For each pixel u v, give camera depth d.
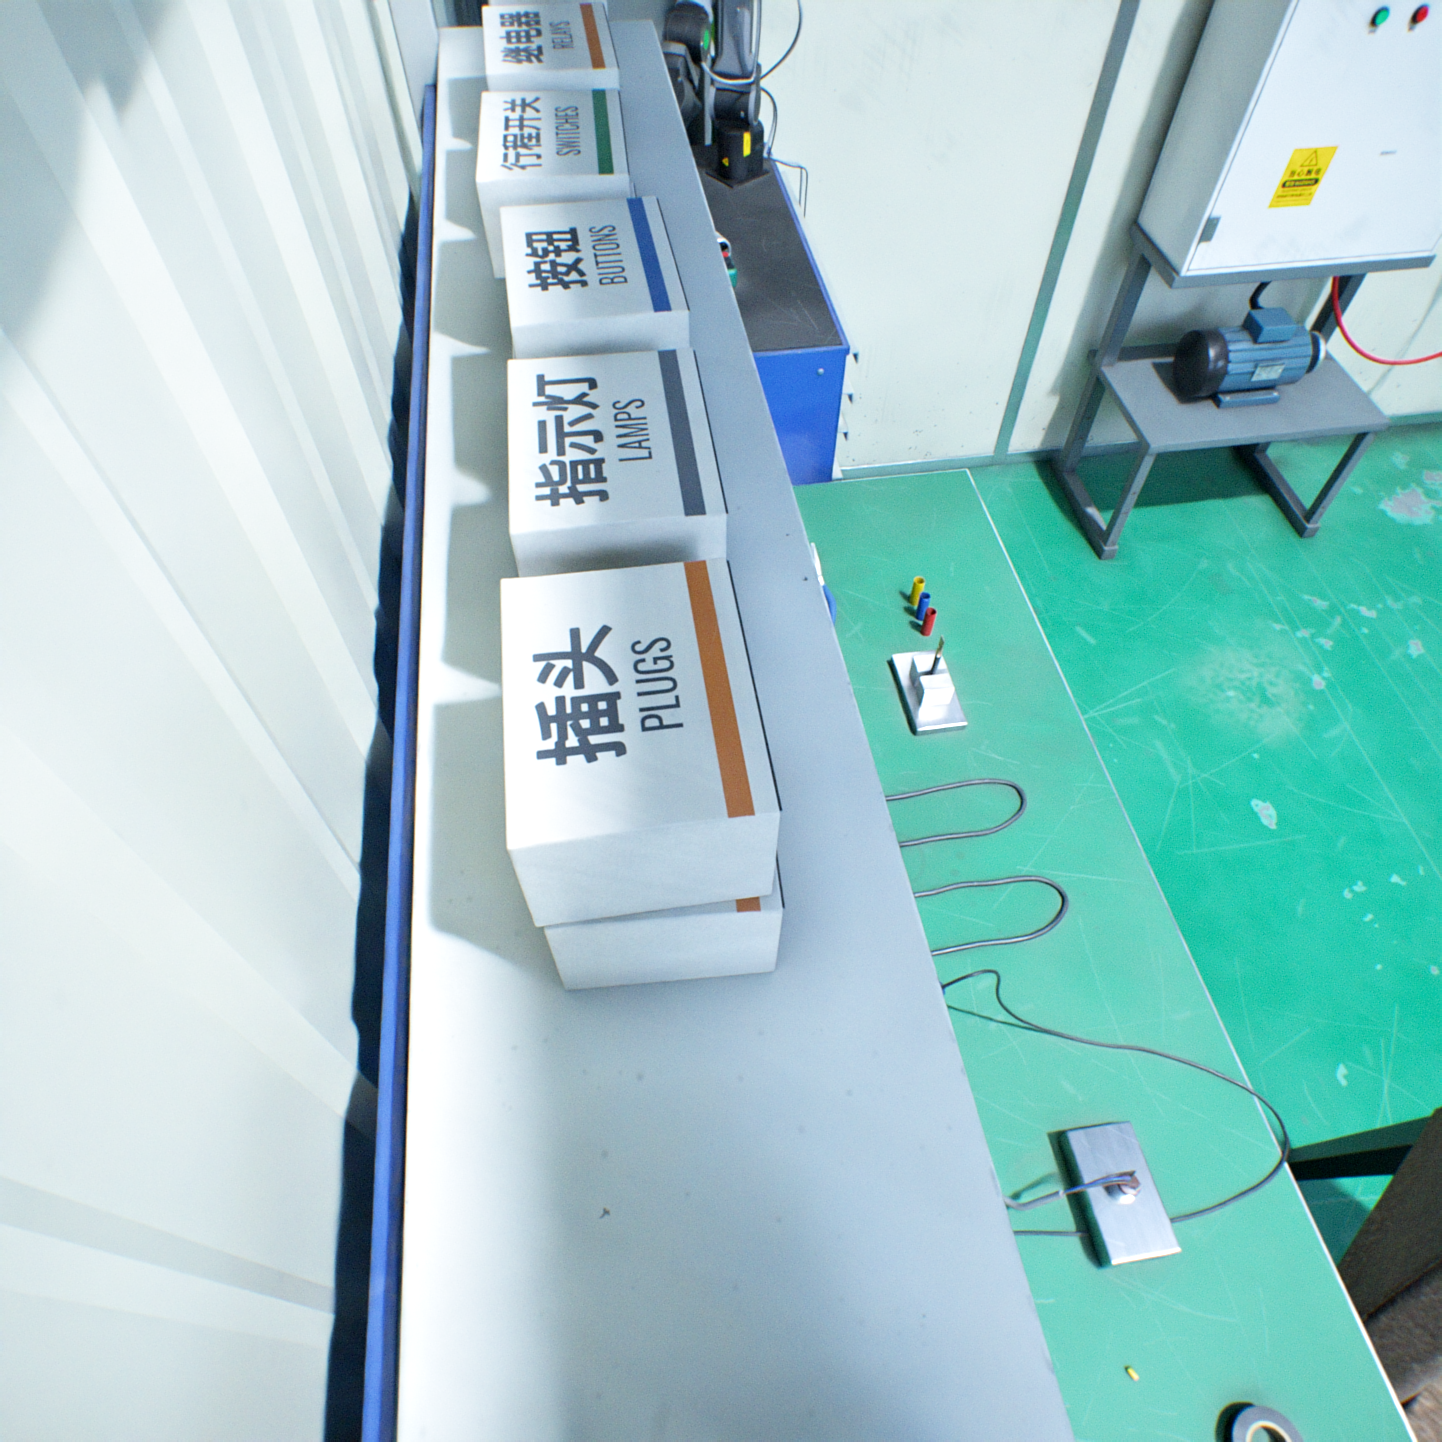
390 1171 0.396
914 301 2.401
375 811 0.639
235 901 0.368
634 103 0.898
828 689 0.500
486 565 0.547
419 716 0.486
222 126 0.510
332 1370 0.446
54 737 0.265
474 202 0.786
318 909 0.505
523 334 0.481
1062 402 2.734
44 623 0.295
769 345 1.493
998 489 2.813
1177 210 2.136
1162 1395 0.870
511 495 0.404
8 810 0.259
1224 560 2.661
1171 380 2.493
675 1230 0.353
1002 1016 1.070
